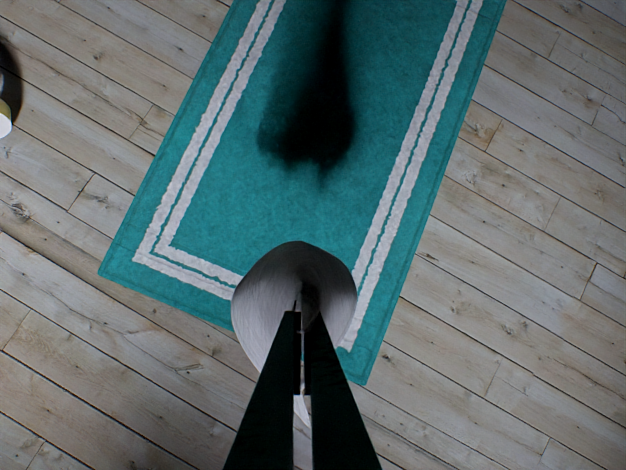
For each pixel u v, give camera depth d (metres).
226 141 0.607
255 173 0.603
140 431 0.542
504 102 0.648
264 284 0.254
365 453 0.118
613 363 0.595
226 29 0.635
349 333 0.576
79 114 0.602
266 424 0.125
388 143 0.623
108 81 0.612
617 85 0.666
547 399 0.582
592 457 0.573
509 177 0.629
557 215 0.625
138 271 0.571
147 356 0.557
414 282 0.595
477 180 0.625
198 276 0.575
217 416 0.551
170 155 0.599
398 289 0.590
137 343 0.558
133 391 0.549
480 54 0.656
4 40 0.612
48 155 0.590
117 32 0.625
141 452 0.538
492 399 0.577
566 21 0.678
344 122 0.623
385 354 0.577
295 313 0.167
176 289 0.570
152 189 0.590
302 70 0.632
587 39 0.675
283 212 0.596
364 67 0.639
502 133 0.640
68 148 0.593
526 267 0.609
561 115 0.651
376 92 0.634
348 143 0.619
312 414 0.129
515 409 0.577
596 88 0.662
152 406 0.547
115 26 0.627
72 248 0.572
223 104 0.616
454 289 0.597
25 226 0.573
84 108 0.604
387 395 0.569
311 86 0.629
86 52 0.617
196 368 0.558
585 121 0.652
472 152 0.632
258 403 0.132
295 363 0.147
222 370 0.560
